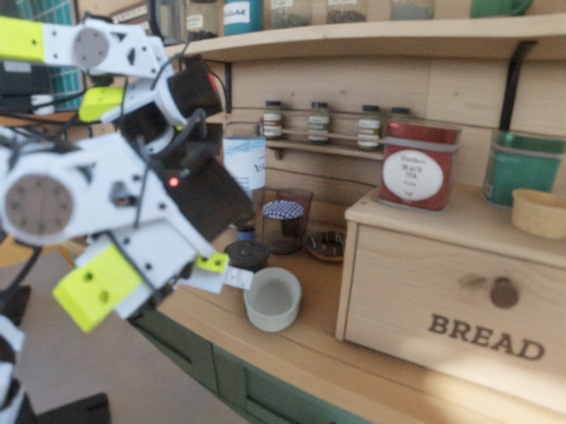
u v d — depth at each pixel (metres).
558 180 0.533
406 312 0.360
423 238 0.326
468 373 0.337
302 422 0.446
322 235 0.688
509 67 0.521
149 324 0.623
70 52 0.308
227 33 0.627
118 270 0.211
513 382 0.311
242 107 0.895
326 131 0.735
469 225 0.323
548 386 0.292
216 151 0.397
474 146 0.604
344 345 0.416
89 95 0.331
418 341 0.362
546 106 0.511
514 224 0.325
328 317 0.474
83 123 0.454
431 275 0.331
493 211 0.370
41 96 1.212
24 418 0.245
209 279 0.347
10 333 0.230
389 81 0.660
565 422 0.289
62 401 0.332
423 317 0.350
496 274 0.293
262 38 0.568
